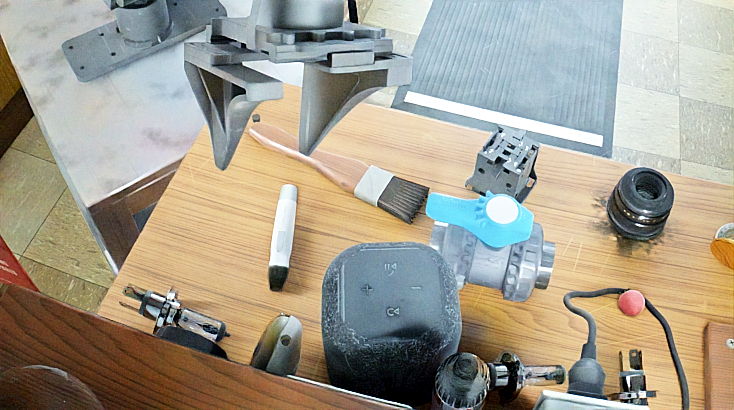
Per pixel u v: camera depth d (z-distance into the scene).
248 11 0.864
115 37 0.766
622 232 0.675
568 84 1.913
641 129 1.849
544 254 0.582
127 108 0.708
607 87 1.937
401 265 0.469
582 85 1.920
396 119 0.728
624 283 0.637
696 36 2.196
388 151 0.695
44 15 0.773
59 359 0.312
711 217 0.717
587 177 0.725
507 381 0.514
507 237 0.548
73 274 1.194
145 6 0.739
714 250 0.657
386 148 0.697
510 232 0.544
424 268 0.471
